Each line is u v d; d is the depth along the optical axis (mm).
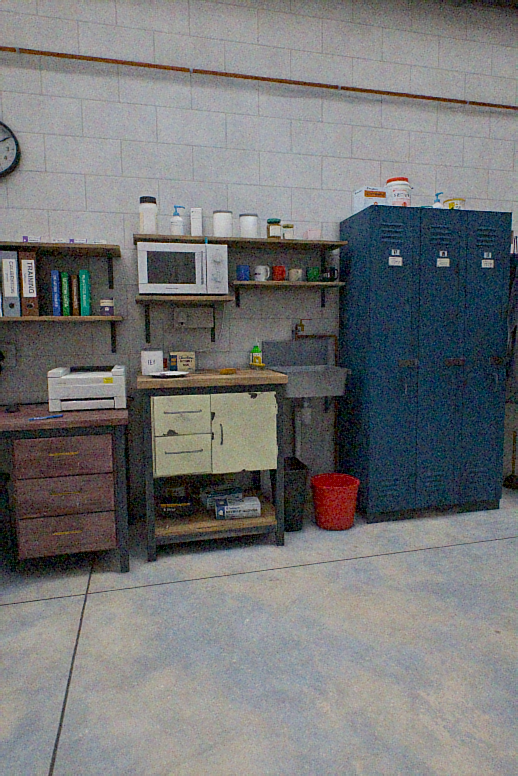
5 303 2452
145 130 2809
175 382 2368
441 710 1469
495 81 3317
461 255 2851
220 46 2866
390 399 2826
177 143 2858
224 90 2894
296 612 1988
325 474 3007
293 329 3132
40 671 1658
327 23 3006
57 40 2659
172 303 2890
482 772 1262
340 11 3018
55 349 2800
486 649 1746
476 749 1332
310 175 3067
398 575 2277
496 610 1986
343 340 3124
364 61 3084
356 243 2890
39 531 2208
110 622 1934
